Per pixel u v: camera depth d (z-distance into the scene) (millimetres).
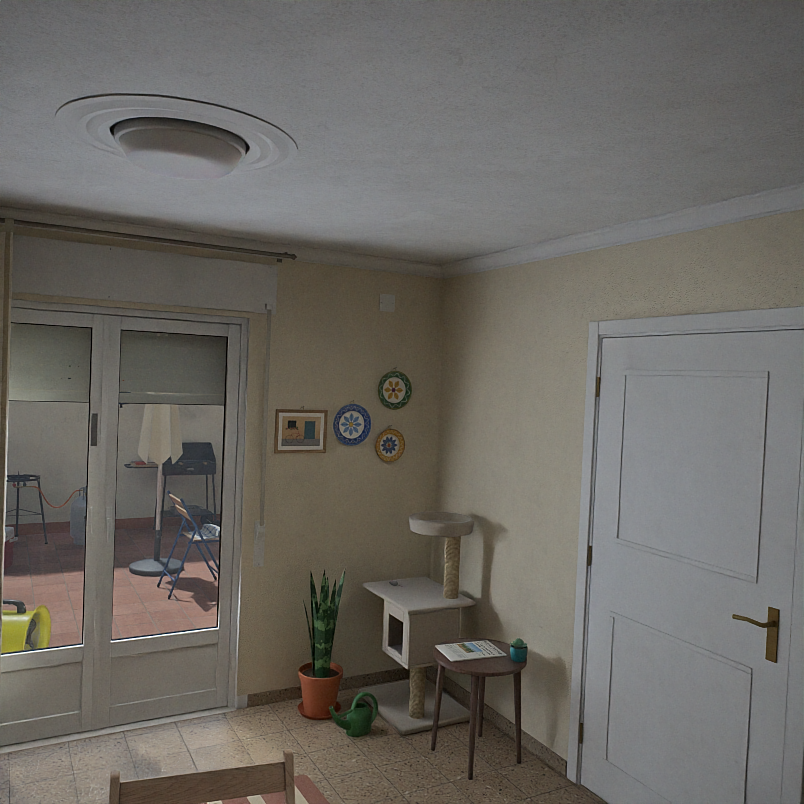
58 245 3381
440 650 3511
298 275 3961
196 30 1490
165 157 2081
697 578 2767
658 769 2909
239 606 3895
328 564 4124
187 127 2016
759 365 2561
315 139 2141
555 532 3476
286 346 3947
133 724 3679
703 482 2754
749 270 2600
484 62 1583
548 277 3564
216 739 3571
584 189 2557
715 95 1706
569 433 3406
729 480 2656
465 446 4169
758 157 2136
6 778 3158
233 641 3911
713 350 2728
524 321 3721
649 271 3005
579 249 3357
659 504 2935
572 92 1723
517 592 3720
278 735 3636
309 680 3804
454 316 4303
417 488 4383
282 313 3927
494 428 3927
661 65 1561
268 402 3912
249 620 3916
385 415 4257
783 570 2465
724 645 2658
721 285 2700
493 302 3962
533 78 1654
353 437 4150
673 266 2897
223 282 3757
